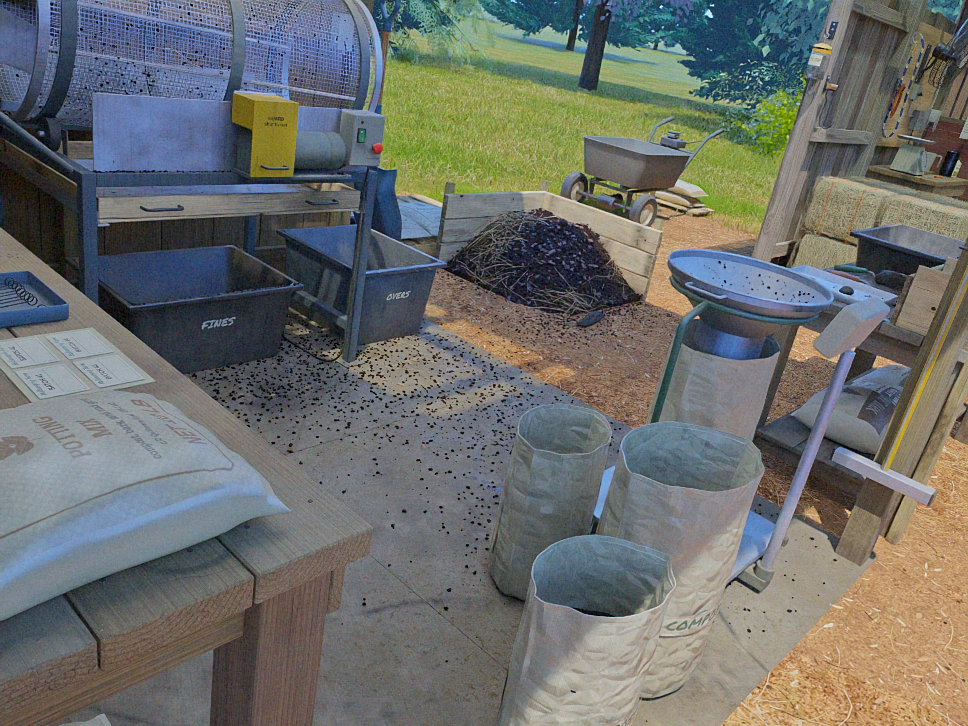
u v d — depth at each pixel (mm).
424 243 4809
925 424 2405
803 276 2319
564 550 1608
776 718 1910
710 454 1946
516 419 3119
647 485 1654
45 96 2642
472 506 2509
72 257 2984
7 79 2582
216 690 930
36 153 2461
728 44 23781
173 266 3272
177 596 713
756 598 2330
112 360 1094
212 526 757
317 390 3047
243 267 3390
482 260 4747
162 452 756
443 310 4114
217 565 759
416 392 3182
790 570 2494
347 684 1774
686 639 1812
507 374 3506
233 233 3826
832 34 4860
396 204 4089
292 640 873
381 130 2861
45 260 3249
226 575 748
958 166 6512
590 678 1459
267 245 3992
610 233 4972
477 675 1866
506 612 2084
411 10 21015
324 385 3096
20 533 644
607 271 4871
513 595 2133
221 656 903
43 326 1158
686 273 2106
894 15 5409
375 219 4169
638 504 1676
